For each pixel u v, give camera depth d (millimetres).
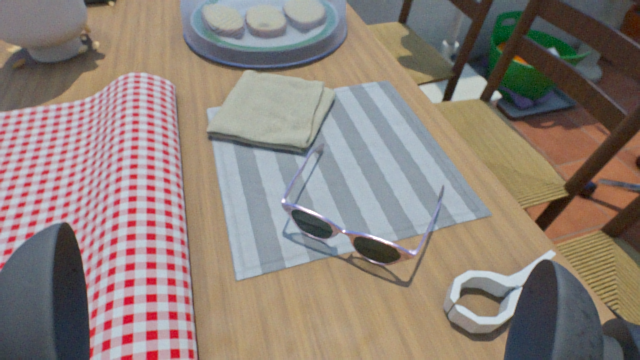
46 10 504
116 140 395
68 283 94
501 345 308
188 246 361
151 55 598
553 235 1287
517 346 101
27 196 383
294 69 585
